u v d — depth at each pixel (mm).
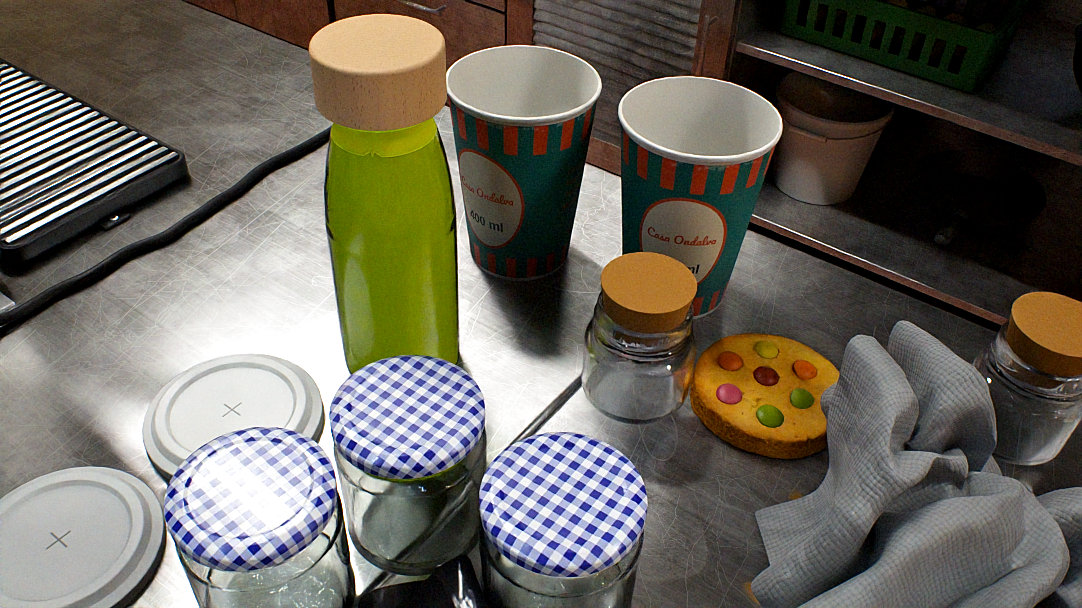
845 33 1772
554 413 517
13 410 503
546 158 533
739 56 1866
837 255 1930
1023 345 459
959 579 391
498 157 532
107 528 438
